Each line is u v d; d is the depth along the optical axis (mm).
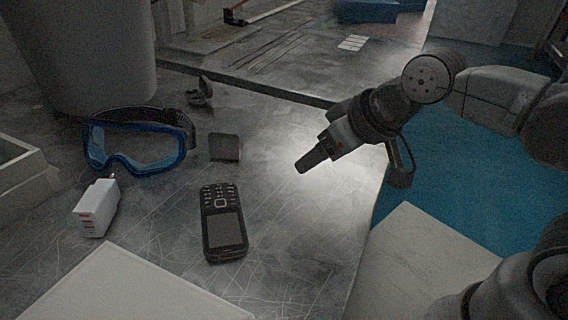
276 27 1214
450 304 369
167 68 891
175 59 882
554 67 3450
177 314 304
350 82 818
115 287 322
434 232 518
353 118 314
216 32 1088
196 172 494
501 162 1915
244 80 801
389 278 444
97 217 367
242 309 312
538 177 1813
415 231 517
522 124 214
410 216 544
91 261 345
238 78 806
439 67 238
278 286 346
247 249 369
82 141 544
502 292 258
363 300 416
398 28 1301
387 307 410
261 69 857
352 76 852
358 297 419
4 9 487
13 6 475
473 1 3826
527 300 247
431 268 461
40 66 544
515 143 2104
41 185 419
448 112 2418
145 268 341
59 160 500
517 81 210
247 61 890
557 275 217
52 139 544
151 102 672
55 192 440
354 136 316
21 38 515
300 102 765
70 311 300
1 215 383
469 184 1727
